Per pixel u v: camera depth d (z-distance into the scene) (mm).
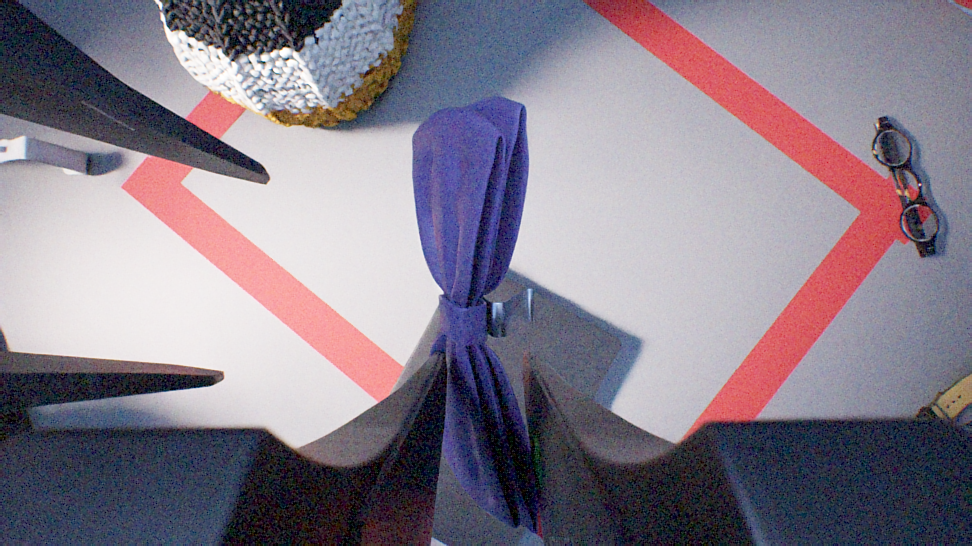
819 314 425
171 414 430
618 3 452
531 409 130
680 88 444
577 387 409
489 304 146
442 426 138
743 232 433
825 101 441
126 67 456
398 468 79
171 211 444
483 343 149
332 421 427
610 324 429
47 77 99
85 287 440
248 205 444
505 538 399
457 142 123
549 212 438
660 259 432
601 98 445
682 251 432
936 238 429
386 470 72
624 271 432
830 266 428
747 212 434
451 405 155
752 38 447
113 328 437
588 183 439
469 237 122
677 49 447
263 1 311
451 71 450
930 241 421
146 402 431
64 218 446
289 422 427
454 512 402
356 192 443
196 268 440
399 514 81
